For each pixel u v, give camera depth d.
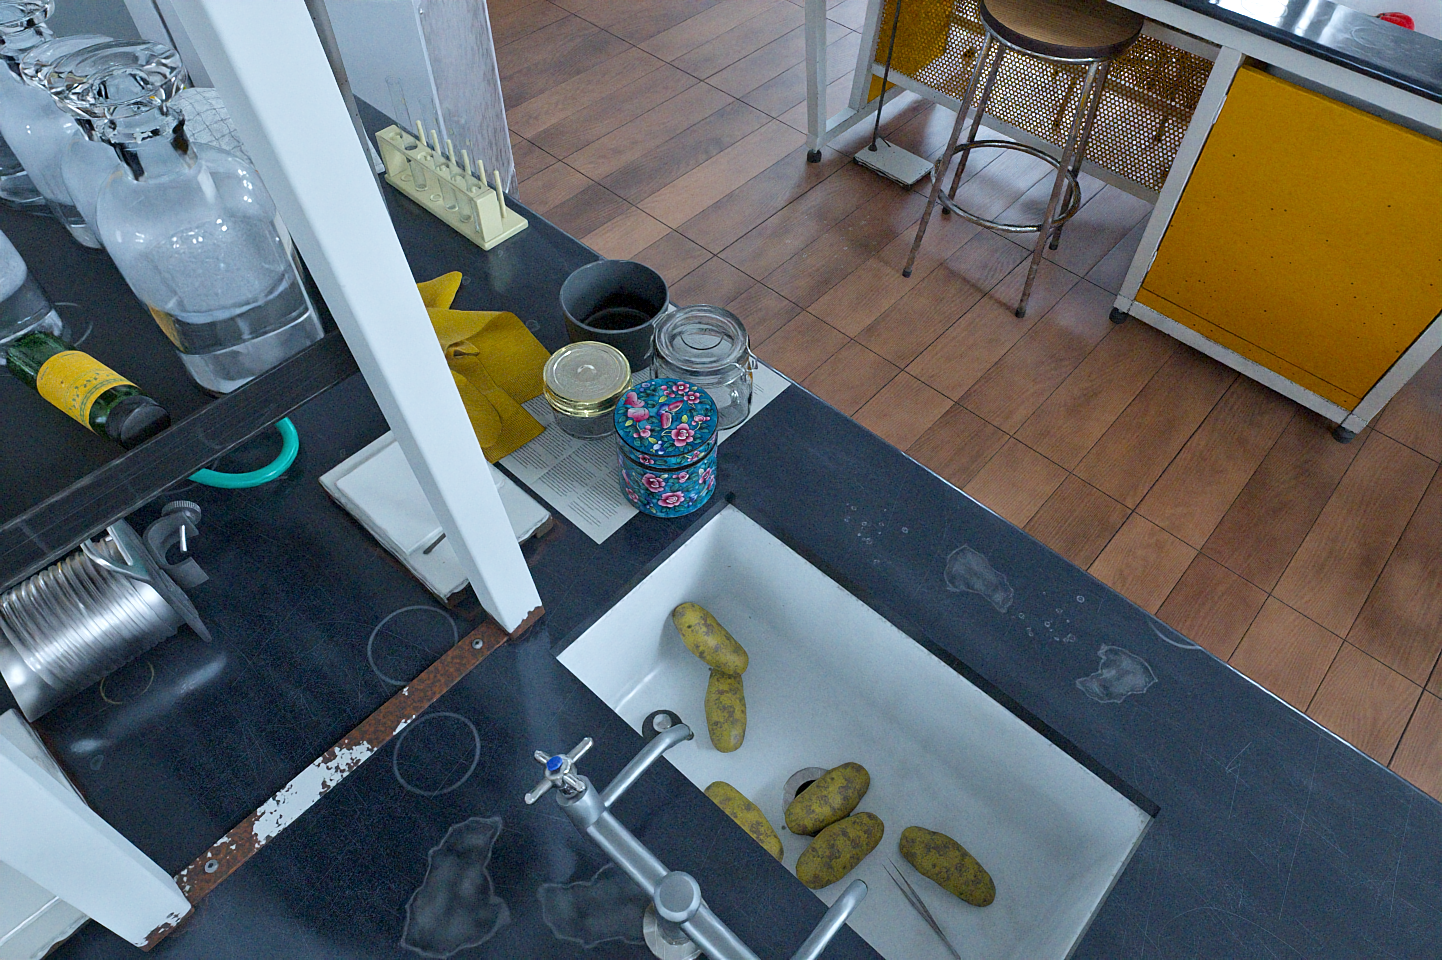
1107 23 1.873
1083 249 2.482
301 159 0.421
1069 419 2.114
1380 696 1.725
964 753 0.932
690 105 2.837
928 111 2.859
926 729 0.956
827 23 3.166
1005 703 0.836
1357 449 2.088
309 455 0.961
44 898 0.672
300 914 0.699
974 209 2.571
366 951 0.686
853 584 0.894
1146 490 1.999
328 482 0.911
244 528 0.905
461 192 1.120
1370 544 1.932
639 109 2.815
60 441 0.529
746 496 0.947
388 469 0.914
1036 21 1.868
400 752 0.776
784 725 1.011
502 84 2.874
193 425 0.505
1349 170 1.666
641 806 0.756
